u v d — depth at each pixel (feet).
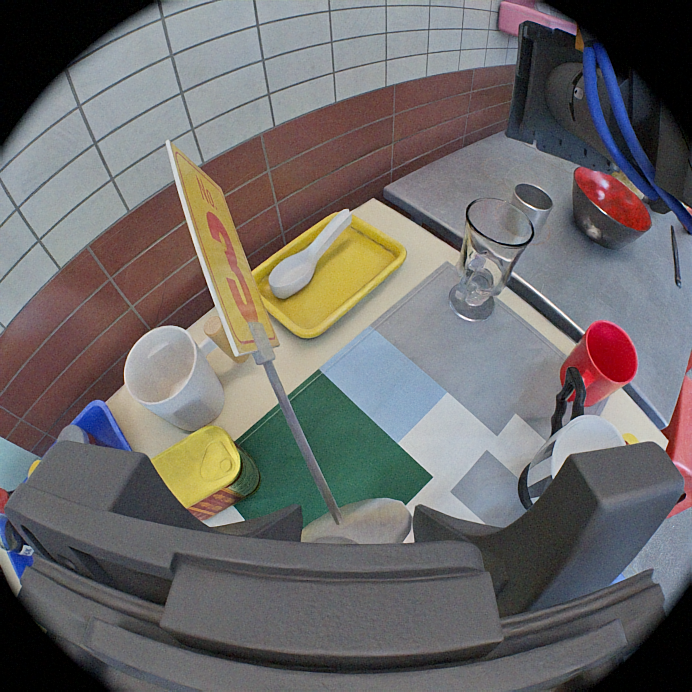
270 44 0.928
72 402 1.375
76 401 1.394
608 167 0.594
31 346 1.033
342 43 1.100
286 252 1.591
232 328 0.371
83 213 0.923
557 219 1.810
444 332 1.477
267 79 1.056
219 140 1.140
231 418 1.347
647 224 1.463
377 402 1.355
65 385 1.289
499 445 1.258
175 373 1.355
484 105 2.086
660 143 0.221
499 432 1.280
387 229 1.756
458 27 1.329
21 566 0.914
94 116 0.706
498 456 1.240
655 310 1.515
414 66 1.437
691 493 1.947
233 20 0.752
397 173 2.058
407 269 1.634
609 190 1.687
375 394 1.369
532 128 0.588
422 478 1.222
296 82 1.148
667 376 1.335
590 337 1.266
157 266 1.343
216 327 1.135
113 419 1.213
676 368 1.351
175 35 0.673
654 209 0.335
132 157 0.930
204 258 0.357
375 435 1.299
